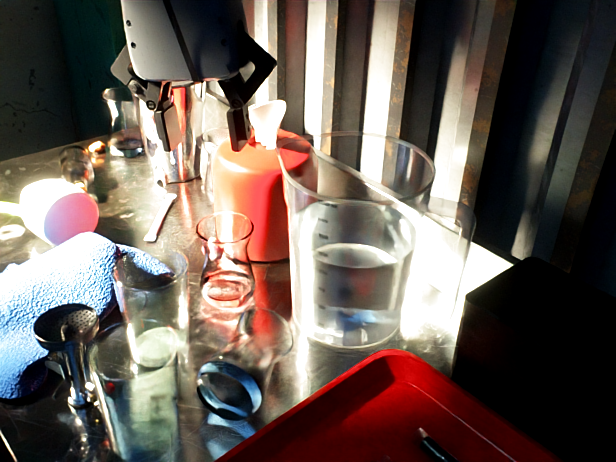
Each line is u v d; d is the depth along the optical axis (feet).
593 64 1.963
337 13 2.643
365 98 2.878
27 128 4.918
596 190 2.042
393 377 1.948
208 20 1.815
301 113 3.260
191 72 1.900
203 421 1.882
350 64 2.818
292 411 1.765
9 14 4.522
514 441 1.737
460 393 1.842
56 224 2.464
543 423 1.737
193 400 1.944
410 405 1.873
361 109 2.920
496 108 2.223
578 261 2.208
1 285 2.176
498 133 2.332
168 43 1.868
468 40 2.373
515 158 2.381
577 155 2.092
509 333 1.720
